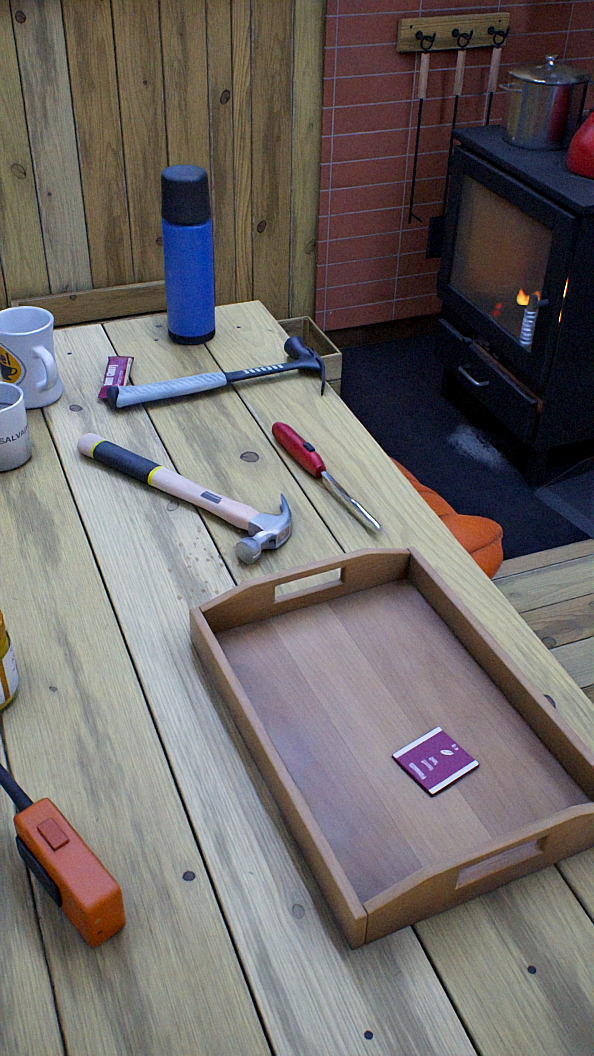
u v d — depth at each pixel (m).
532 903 0.815
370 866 0.829
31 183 2.537
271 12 2.511
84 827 0.864
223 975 0.761
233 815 0.877
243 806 0.885
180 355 1.552
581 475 2.626
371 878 0.820
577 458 2.697
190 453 1.333
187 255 1.487
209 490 1.231
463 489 2.570
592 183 2.194
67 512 1.223
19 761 0.919
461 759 0.915
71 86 2.441
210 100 2.582
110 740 0.941
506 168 2.317
